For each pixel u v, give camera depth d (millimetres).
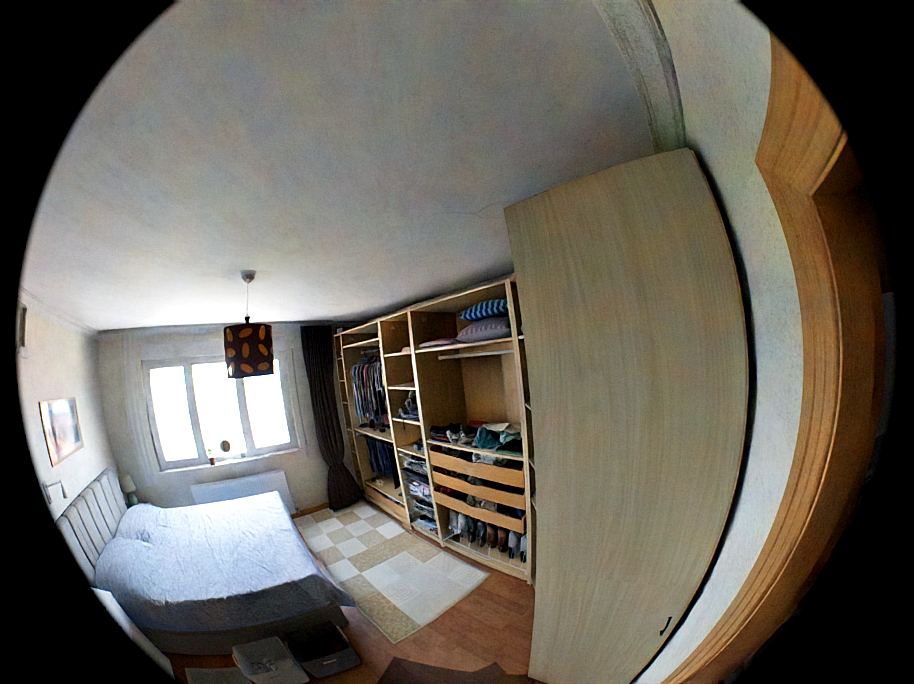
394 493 2926
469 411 2690
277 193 706
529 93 465
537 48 321
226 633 498
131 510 797
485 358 2525
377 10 206
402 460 2629
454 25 268
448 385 2579
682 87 249
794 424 155
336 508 2955
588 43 279
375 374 2907
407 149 661
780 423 204
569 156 725
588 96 448
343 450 3260
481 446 1904
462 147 681
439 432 2254
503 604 1394
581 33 256
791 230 119
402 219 1104
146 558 484
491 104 508
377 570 1872
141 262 665
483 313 1903
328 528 2535
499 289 1872
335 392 3486
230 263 1093
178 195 472
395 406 2710
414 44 308
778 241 174
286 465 2810
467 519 2165
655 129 493
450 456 2115
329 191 789
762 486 222
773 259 205
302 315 2782
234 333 1121
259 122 393
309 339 3163
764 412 281
